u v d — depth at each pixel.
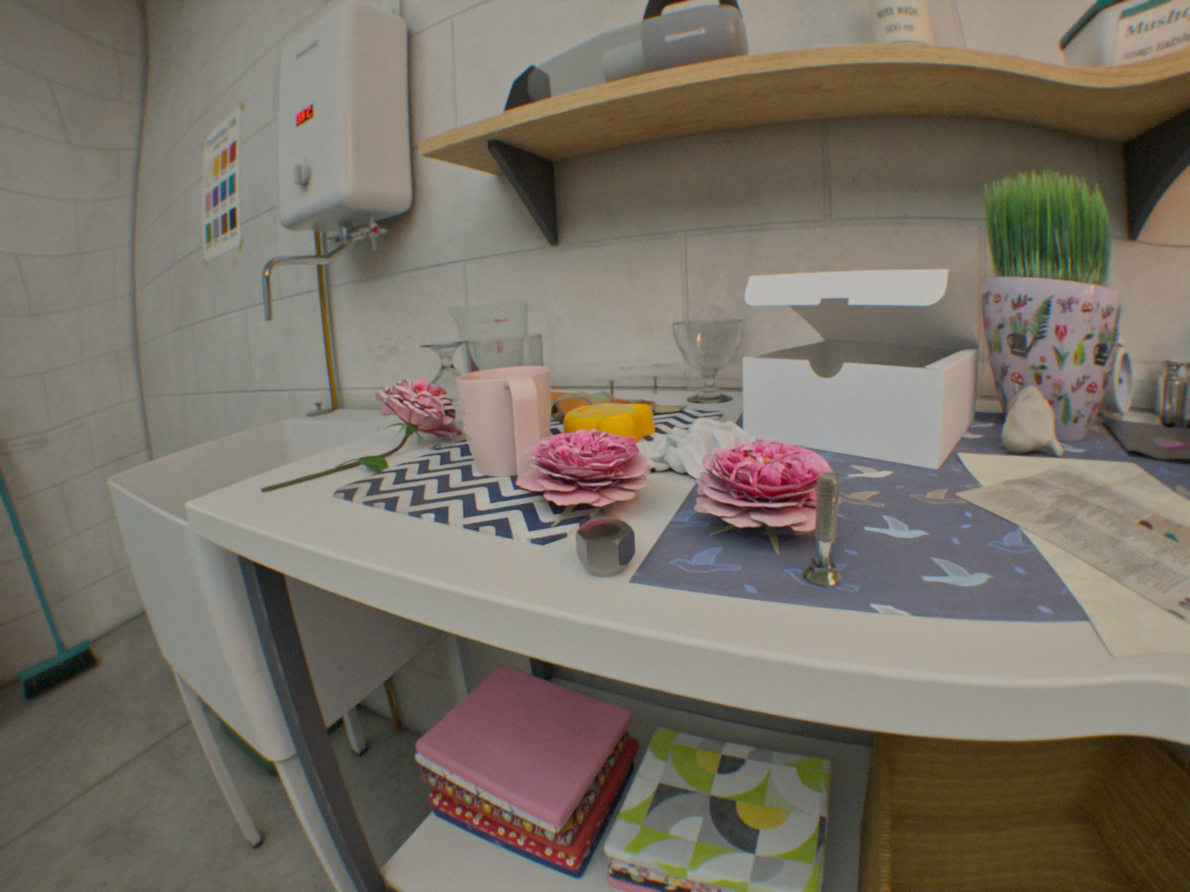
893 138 0.640
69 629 1.476
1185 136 0.375
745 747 0.708
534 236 0.908
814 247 0.722
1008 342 0.462
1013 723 0.172
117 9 1.448
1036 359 0.435
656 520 0.358
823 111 0.636
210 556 0.524
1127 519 0.261
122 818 0.874
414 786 1.215
